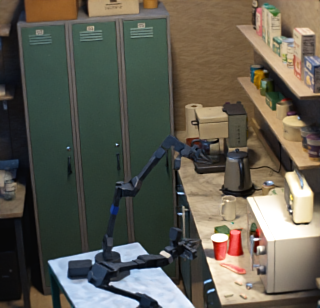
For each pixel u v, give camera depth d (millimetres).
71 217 5362
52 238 5398
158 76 5111
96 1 4995
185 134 5652
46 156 5208
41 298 5509
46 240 5399
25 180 5475
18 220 5062
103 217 5385
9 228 5693
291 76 3917
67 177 5269
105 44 5011
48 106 5103
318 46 3993
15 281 5435
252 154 5252
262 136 5394
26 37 4947
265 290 3673
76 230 5396
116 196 3886
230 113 4878
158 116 5196
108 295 3816
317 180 4194
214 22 5494
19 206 5083
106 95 5118
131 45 5030
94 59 5035
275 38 4318
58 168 5243
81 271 3969
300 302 3616
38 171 5236
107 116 5163
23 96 5066
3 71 5458
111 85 5100
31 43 4961
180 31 5491
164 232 5464
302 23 4256
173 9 5437
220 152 5307
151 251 5501
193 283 4907
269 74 5145
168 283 3902
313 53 3801
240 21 5509
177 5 5431
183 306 3701
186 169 5059
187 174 4983
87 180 5289
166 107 5182
